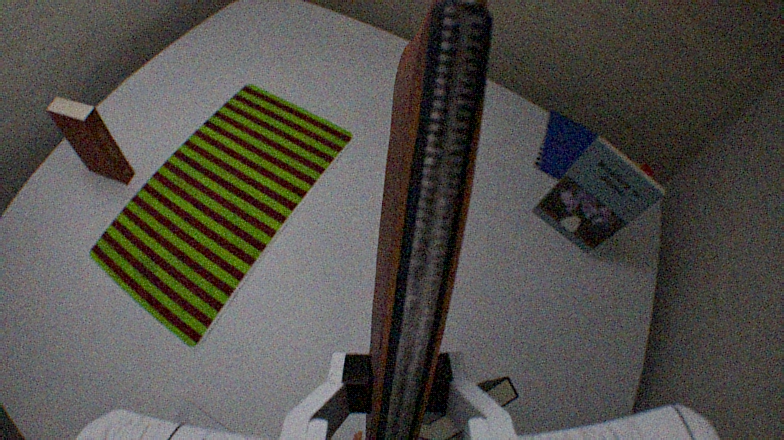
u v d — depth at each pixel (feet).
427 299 0.299
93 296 1.661
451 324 2.016
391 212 0.351
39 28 1.568
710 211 2.551
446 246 0.285
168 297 1.768
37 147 2.083
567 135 2.868
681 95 2.723
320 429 0.323
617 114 3.287
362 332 1.911
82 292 1.651
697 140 2.938
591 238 2.281
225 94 2.499
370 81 2.796
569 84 3.335
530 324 2.094
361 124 2.567
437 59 0.225
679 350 2.209
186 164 2.163
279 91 2.592
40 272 1.614
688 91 2.649
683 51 2.411
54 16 1.645
